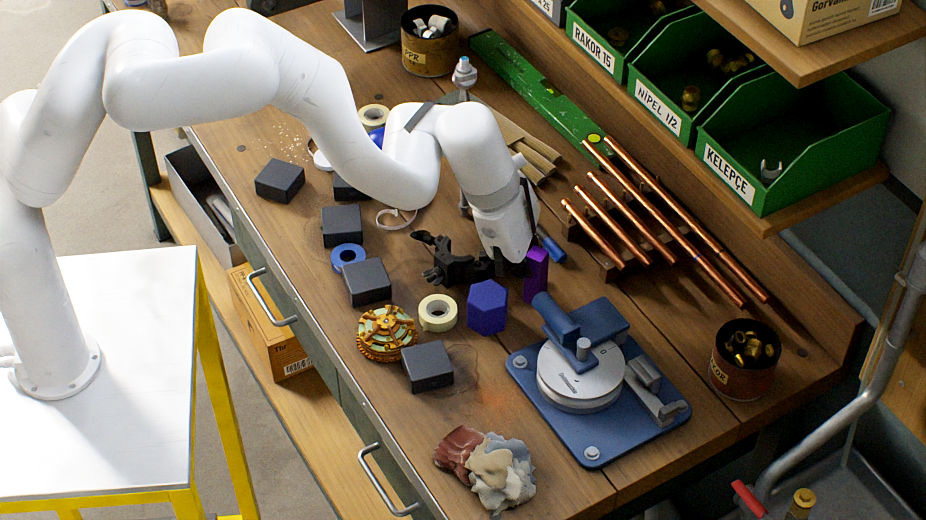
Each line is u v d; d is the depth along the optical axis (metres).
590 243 1.851
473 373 1.680
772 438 1.836
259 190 1.910
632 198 1.876
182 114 1.327
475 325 1.721
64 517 2.284
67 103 1.364
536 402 1.634
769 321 1.745
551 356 1.644
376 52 2.175
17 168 1.405
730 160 1.420
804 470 1.680
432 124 1.509
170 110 1.319
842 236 1.619
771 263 1.748
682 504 2.362
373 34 2.191
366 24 2.167
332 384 1.893
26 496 1.537
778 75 1.470
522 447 1.562
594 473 1.567
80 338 1.639
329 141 1.443
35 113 1.378
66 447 1.587
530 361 1.682
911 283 1.391
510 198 1.566
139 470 1.564
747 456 2.067
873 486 1.685
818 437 1.533
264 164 1.971
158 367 1.683
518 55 2.136
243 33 1.337
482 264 1.765
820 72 1.253
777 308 1.762
